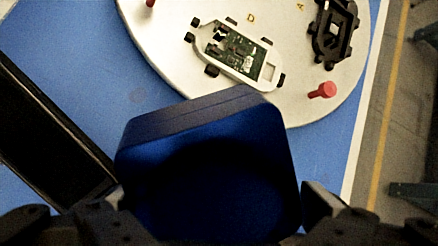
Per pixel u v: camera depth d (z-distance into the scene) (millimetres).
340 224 80
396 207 1720
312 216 126
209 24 347
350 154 454
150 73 345
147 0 313
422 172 1856
